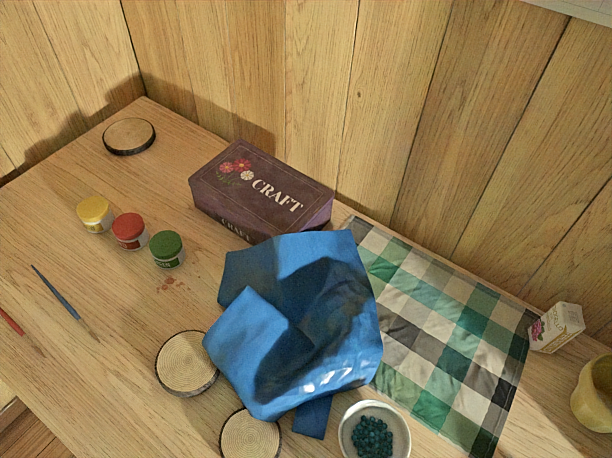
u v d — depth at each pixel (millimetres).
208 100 1051
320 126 880
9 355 729
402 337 757
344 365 666
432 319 778
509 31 565
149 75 1136
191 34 938
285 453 646
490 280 867
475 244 831
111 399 689
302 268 789
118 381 706
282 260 769
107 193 946
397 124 764
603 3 485
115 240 872
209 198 849
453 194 787
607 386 686
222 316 688
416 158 786
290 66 827
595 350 748
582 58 536
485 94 636
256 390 649
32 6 866
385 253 861
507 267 819
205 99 1056
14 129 950
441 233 866
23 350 734
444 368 725
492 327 770
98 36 1009
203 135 1062
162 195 945
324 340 729
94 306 785
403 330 764
